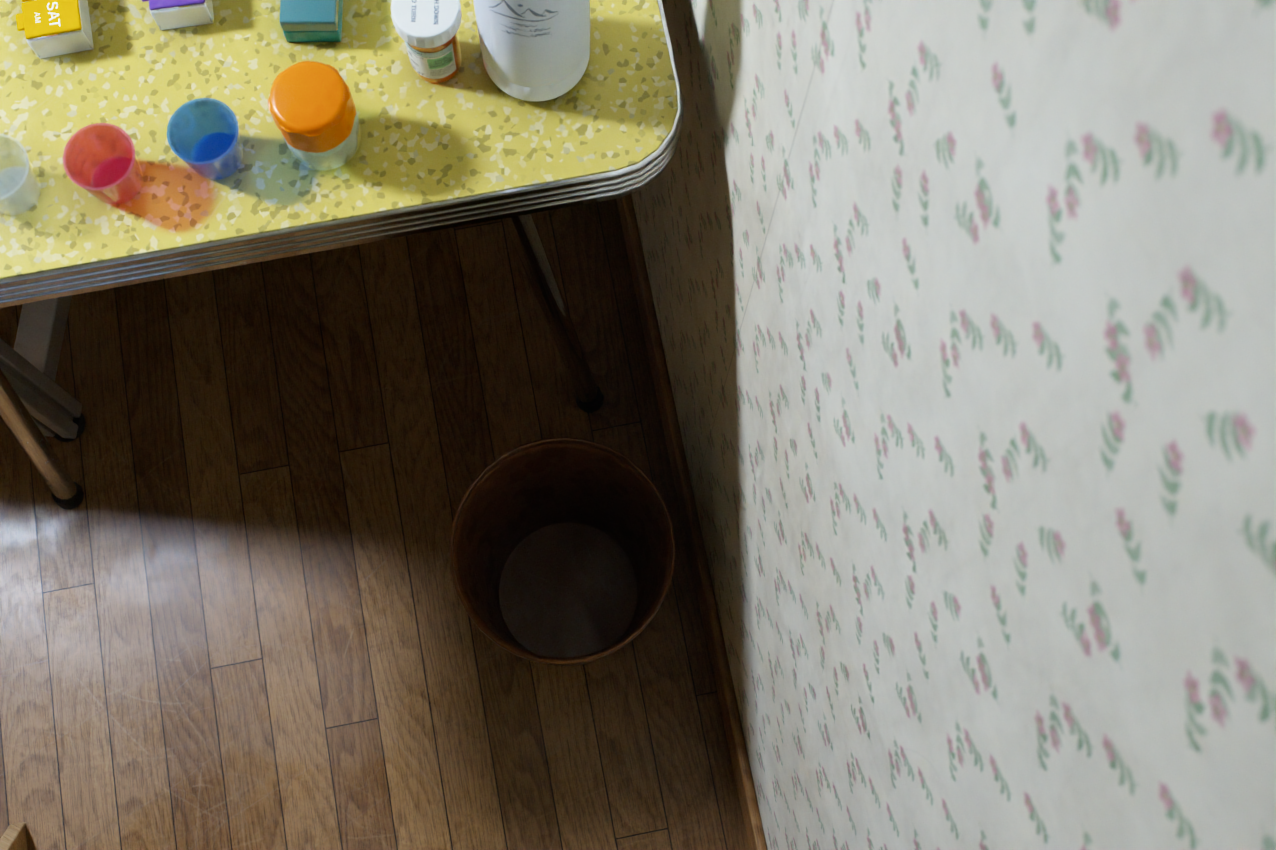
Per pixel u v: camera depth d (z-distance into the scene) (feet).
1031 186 1.444
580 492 5.028
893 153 1.904
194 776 5.151
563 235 5.684
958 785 2.163
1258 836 1.204
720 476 4.316
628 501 4.850
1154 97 1.151
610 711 5.224
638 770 5.173
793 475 3.082
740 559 4.202
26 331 5.085
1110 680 1.472
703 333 4.116
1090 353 1.372
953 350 1.799
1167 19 1.107
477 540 4.807
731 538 4.322
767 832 4.774
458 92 3.165
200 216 3.085
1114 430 1.348
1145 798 1.436
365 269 5.639
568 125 3.148
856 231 2.172
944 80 1.649
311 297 5.608
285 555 5.354
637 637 5.292
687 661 5.272
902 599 2.304
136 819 5.112
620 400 5.517
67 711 5.203
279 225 3.082
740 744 4.936
